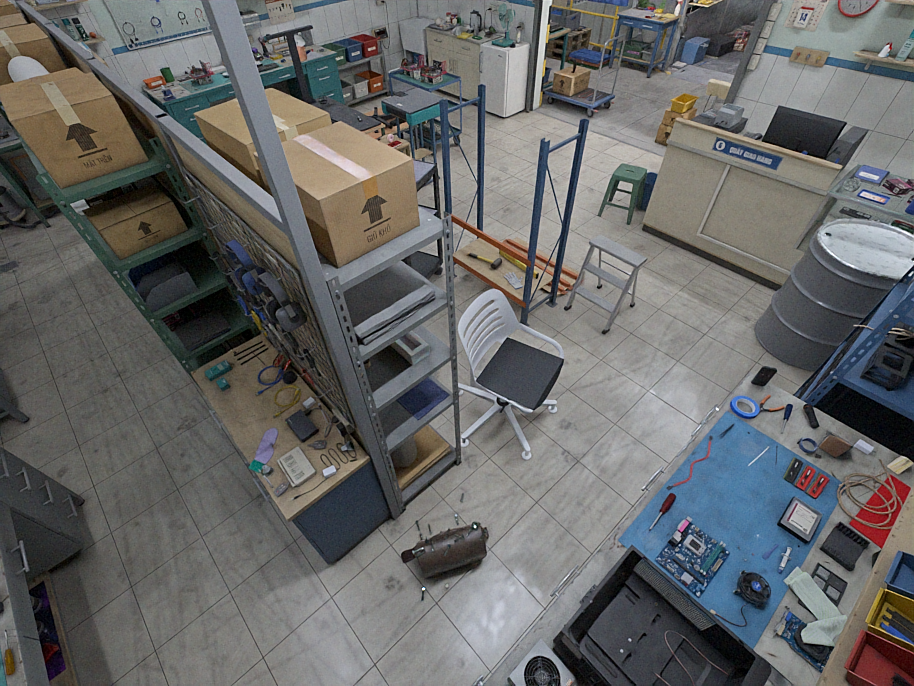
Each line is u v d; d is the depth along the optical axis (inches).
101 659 88.81
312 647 88.65
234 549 101.75
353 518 91.63
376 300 67.89
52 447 121.58
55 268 175.36
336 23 253.14
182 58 215.68
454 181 206.94
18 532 85.34
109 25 192.94
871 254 109.32
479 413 123.00
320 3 242.30
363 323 64.78
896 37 139.94
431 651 87.38
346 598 94.16
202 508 108.45
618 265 162.12
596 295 140.67
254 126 37.62
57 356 143.98
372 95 272.39
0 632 62.91
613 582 63.18
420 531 102.65
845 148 120.87
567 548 98.87
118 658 88.81
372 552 100.05
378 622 91.01
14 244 187.72
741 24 330.76
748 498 70.78
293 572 97.99
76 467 117.25
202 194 69.42
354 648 88.24
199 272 95.35
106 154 70.74
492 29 242.25
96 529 106.14
